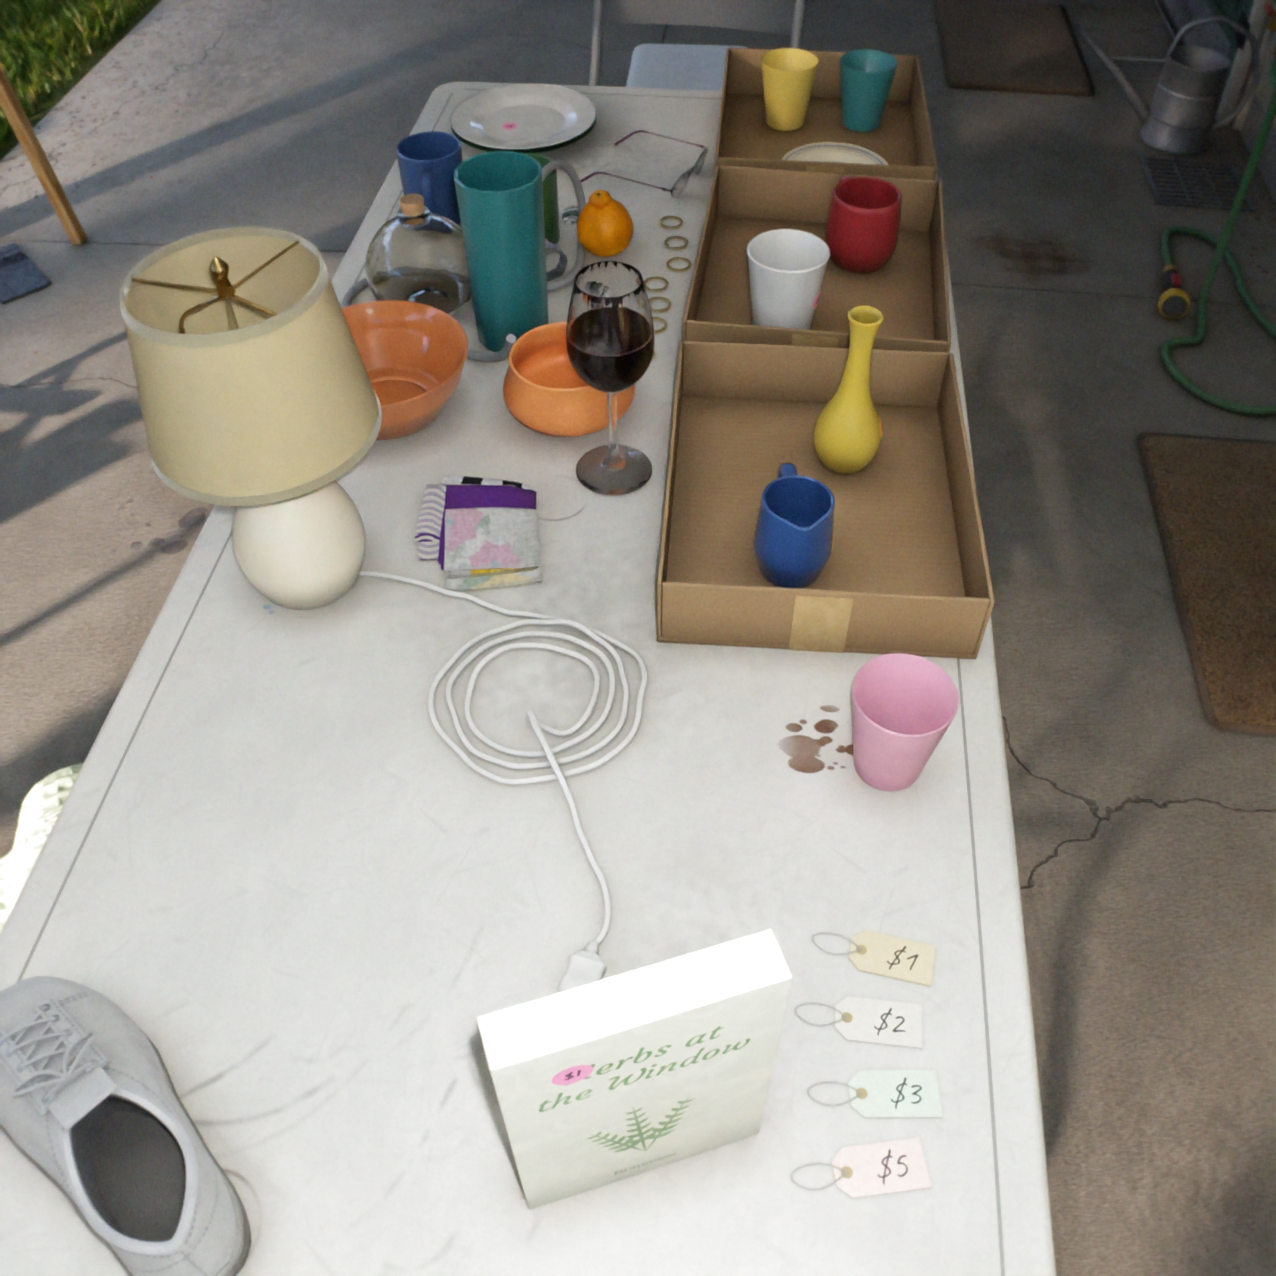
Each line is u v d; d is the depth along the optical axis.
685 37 3.717
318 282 0.860
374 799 0.938
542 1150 0.658
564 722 0.987
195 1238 0.648
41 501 2.286
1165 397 2.463
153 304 0.918
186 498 2.284
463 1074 0.791
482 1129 0.766
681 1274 0.707
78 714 1.935
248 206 3.036
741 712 0.992
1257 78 3.058
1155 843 1.750
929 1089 0.779
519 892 0.882
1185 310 2.623
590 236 1.427
